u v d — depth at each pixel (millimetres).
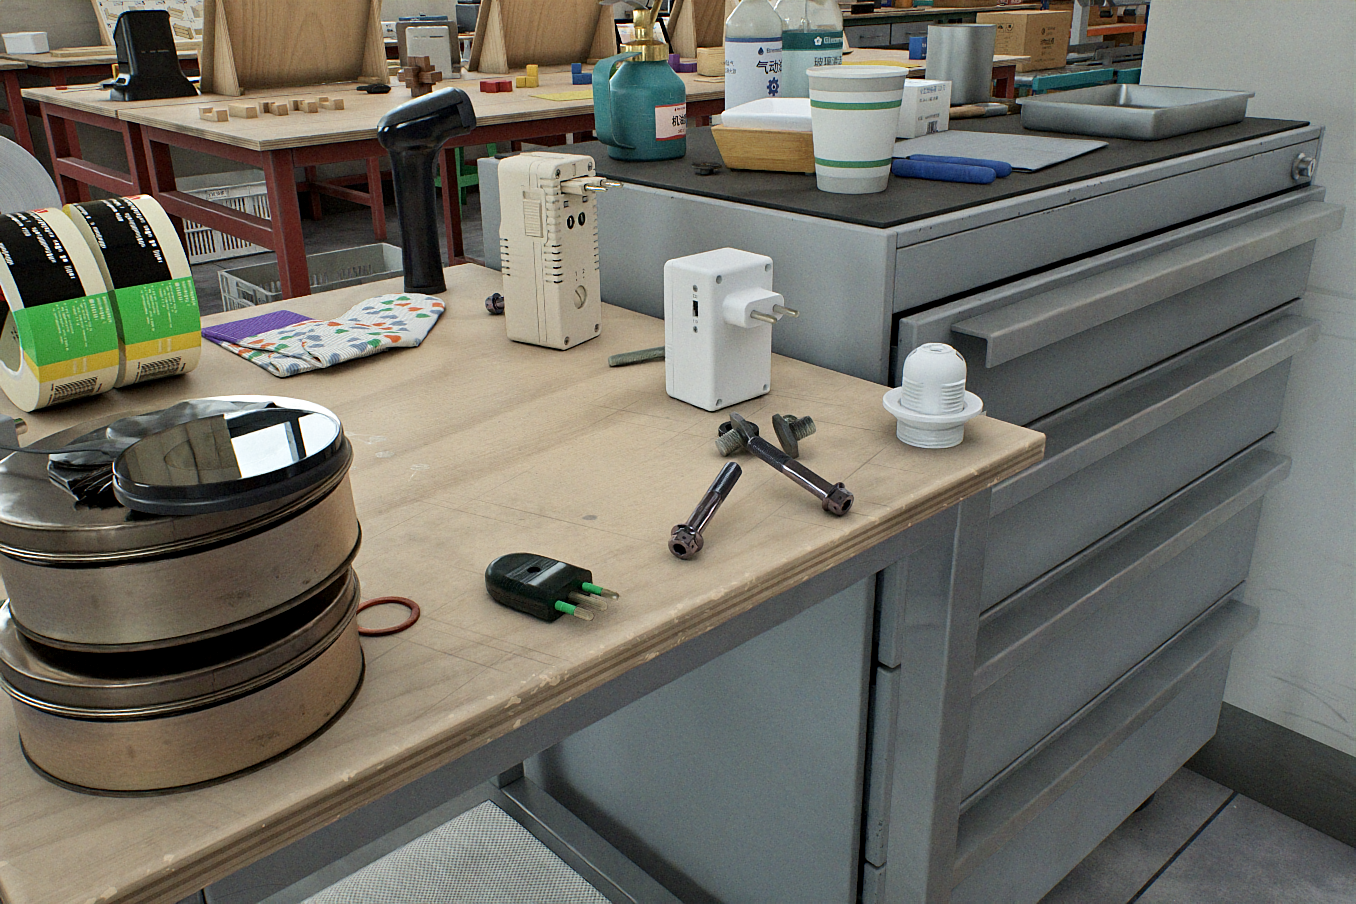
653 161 1020
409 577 532
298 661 403
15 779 402
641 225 930
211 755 394
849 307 790
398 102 2483
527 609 495
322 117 2244
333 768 405
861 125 837
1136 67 5286
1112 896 1409
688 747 1084
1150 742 1316
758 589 533
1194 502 1170
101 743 385
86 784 393
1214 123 1158
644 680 527
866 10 6632
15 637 401
